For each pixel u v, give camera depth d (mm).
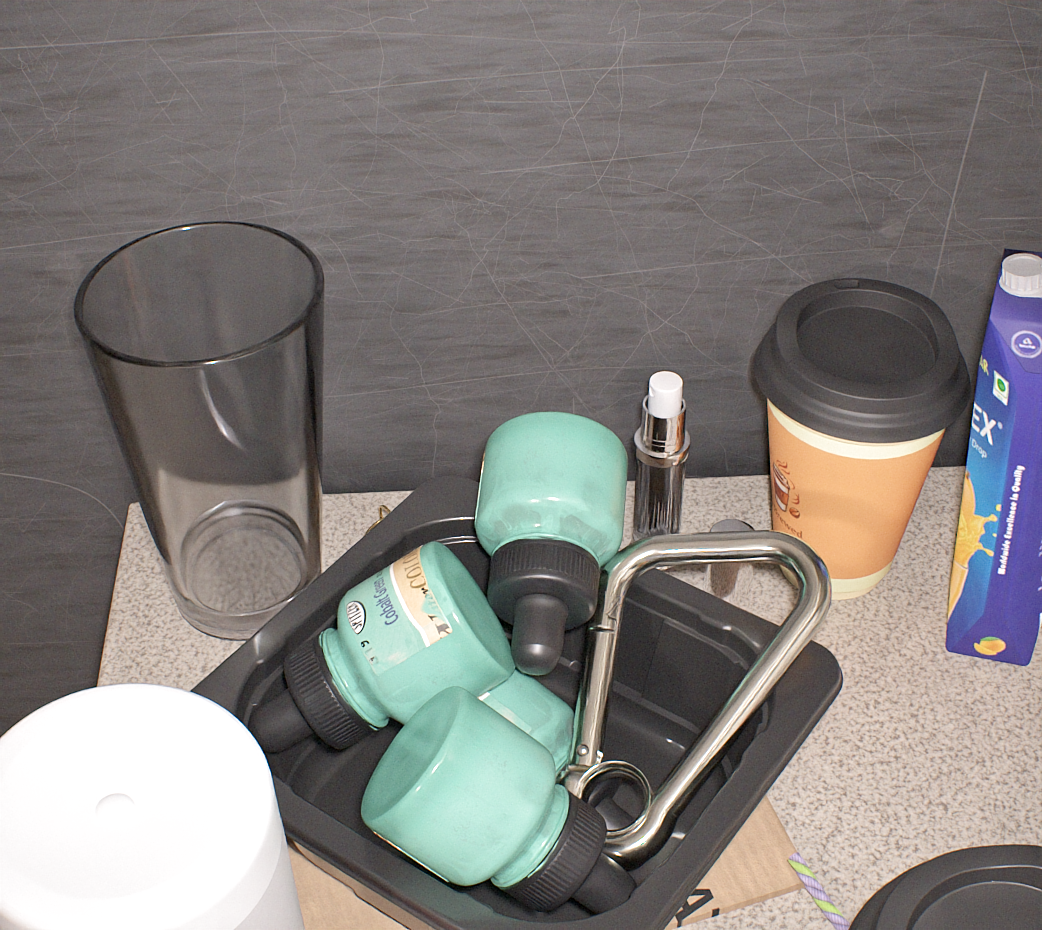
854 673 601
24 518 701
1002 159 603
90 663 767
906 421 549
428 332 645
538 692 527
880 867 532
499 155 592
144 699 399
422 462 692
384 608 483
